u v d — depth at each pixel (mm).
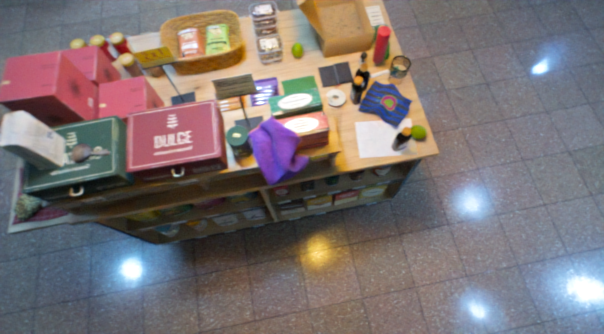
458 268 1966
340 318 1881
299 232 2064
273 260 2006
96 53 1353
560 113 2328
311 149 1206
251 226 1982
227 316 1898
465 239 2027
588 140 2248
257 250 2029
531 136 2268
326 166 1354
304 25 1627
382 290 1931
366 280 1953
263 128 1161
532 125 2299
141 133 1115
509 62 2494
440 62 2508
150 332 1876
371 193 1941
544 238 2019
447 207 2101
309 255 2012
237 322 1885
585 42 2546
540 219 2061
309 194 1669
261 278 1969
